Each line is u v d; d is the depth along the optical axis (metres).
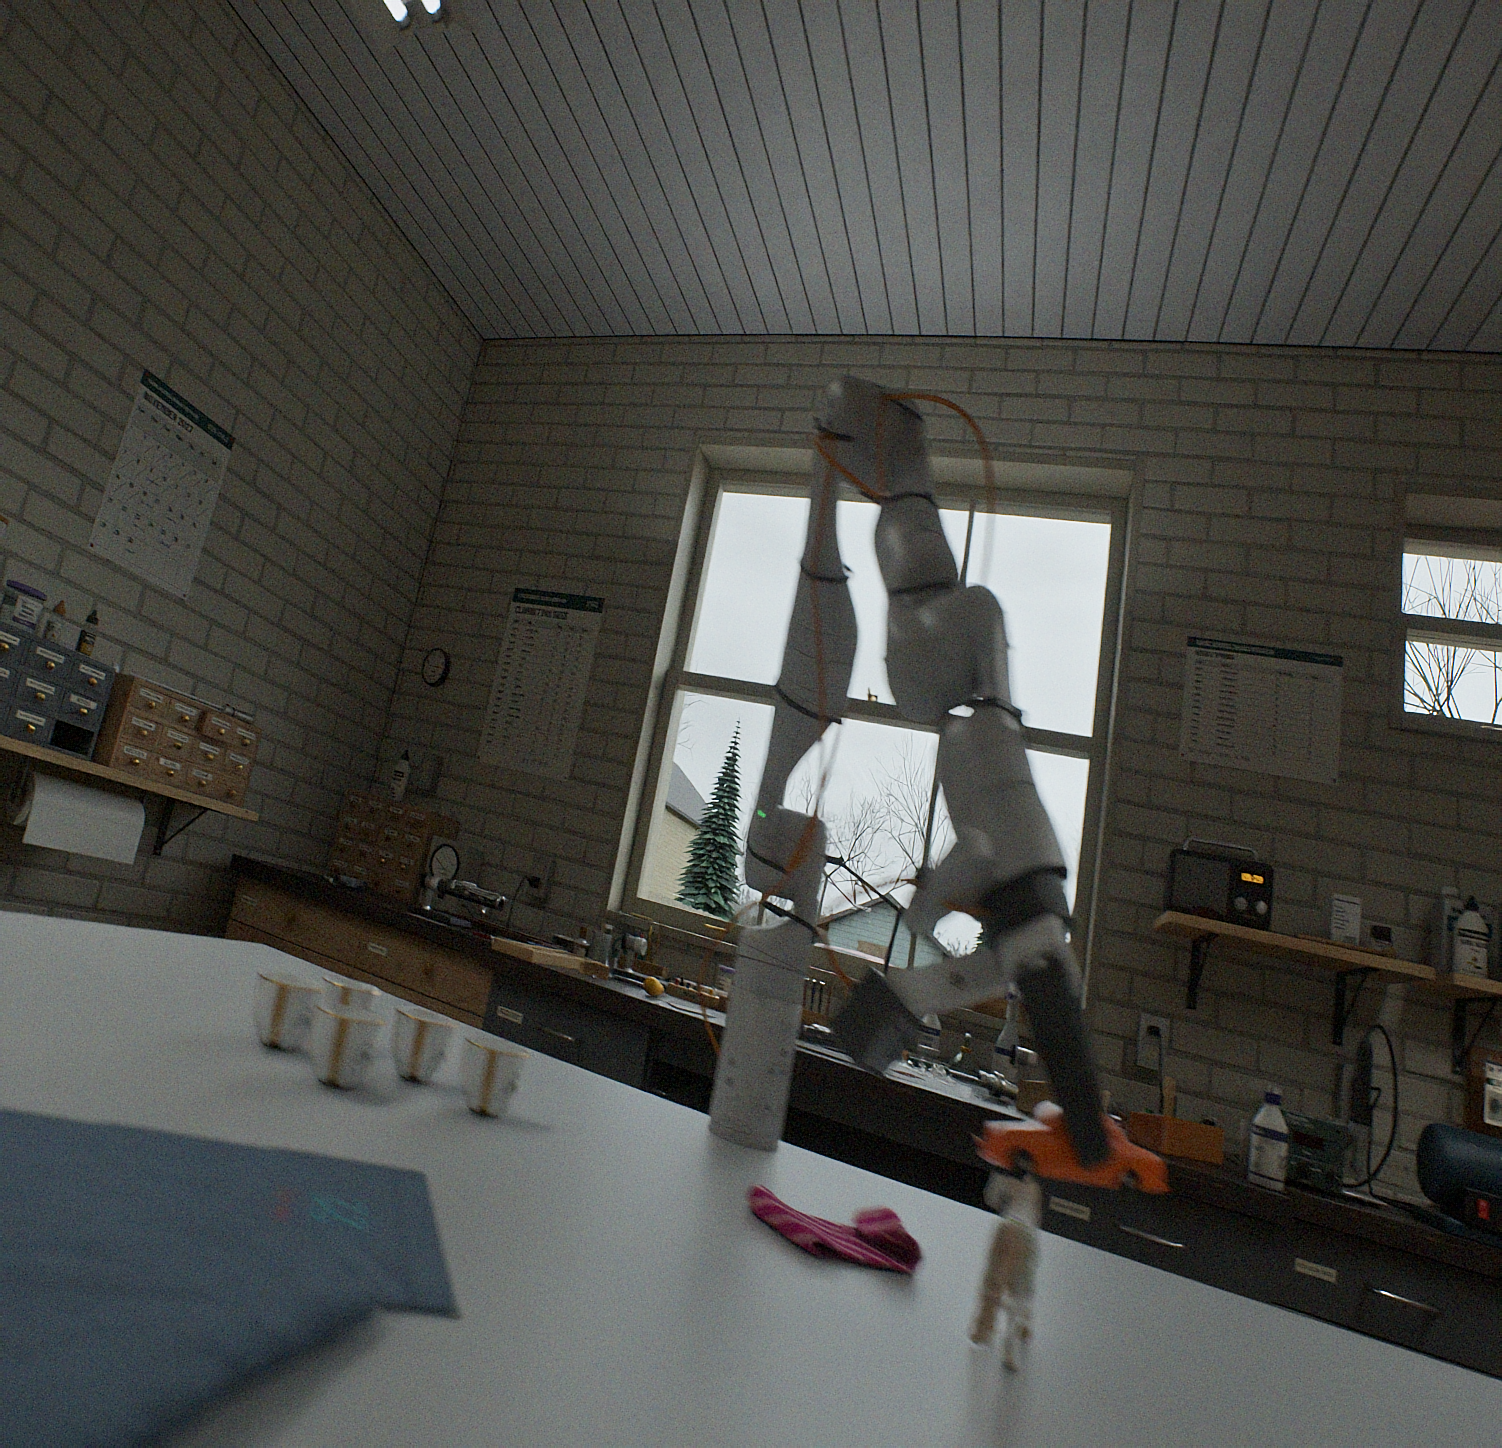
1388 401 2.260
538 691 2.964
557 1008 1.901
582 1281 0.472
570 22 2.071
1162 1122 1.563
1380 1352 0.757
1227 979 2.097
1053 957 0.480
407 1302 0.385
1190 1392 0.546
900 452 0.832
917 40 1.896
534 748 2.918
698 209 2.535
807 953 0.991
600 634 2.935
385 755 3.134
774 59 2.031
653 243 2.711
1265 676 2.216
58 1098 0.490
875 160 2.218
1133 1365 0.570
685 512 2.935
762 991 0.961
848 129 2.155
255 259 2.426
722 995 2.159
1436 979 1.829
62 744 2.028
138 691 2.089
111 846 2.030
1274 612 2.244
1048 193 2.165
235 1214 0.415
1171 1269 1.418
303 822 2.839
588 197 2.597
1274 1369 0.635
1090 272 2.355
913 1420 0.416
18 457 1.901
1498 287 2.021
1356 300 2.179
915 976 0.553
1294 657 2.202
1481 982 1.737
